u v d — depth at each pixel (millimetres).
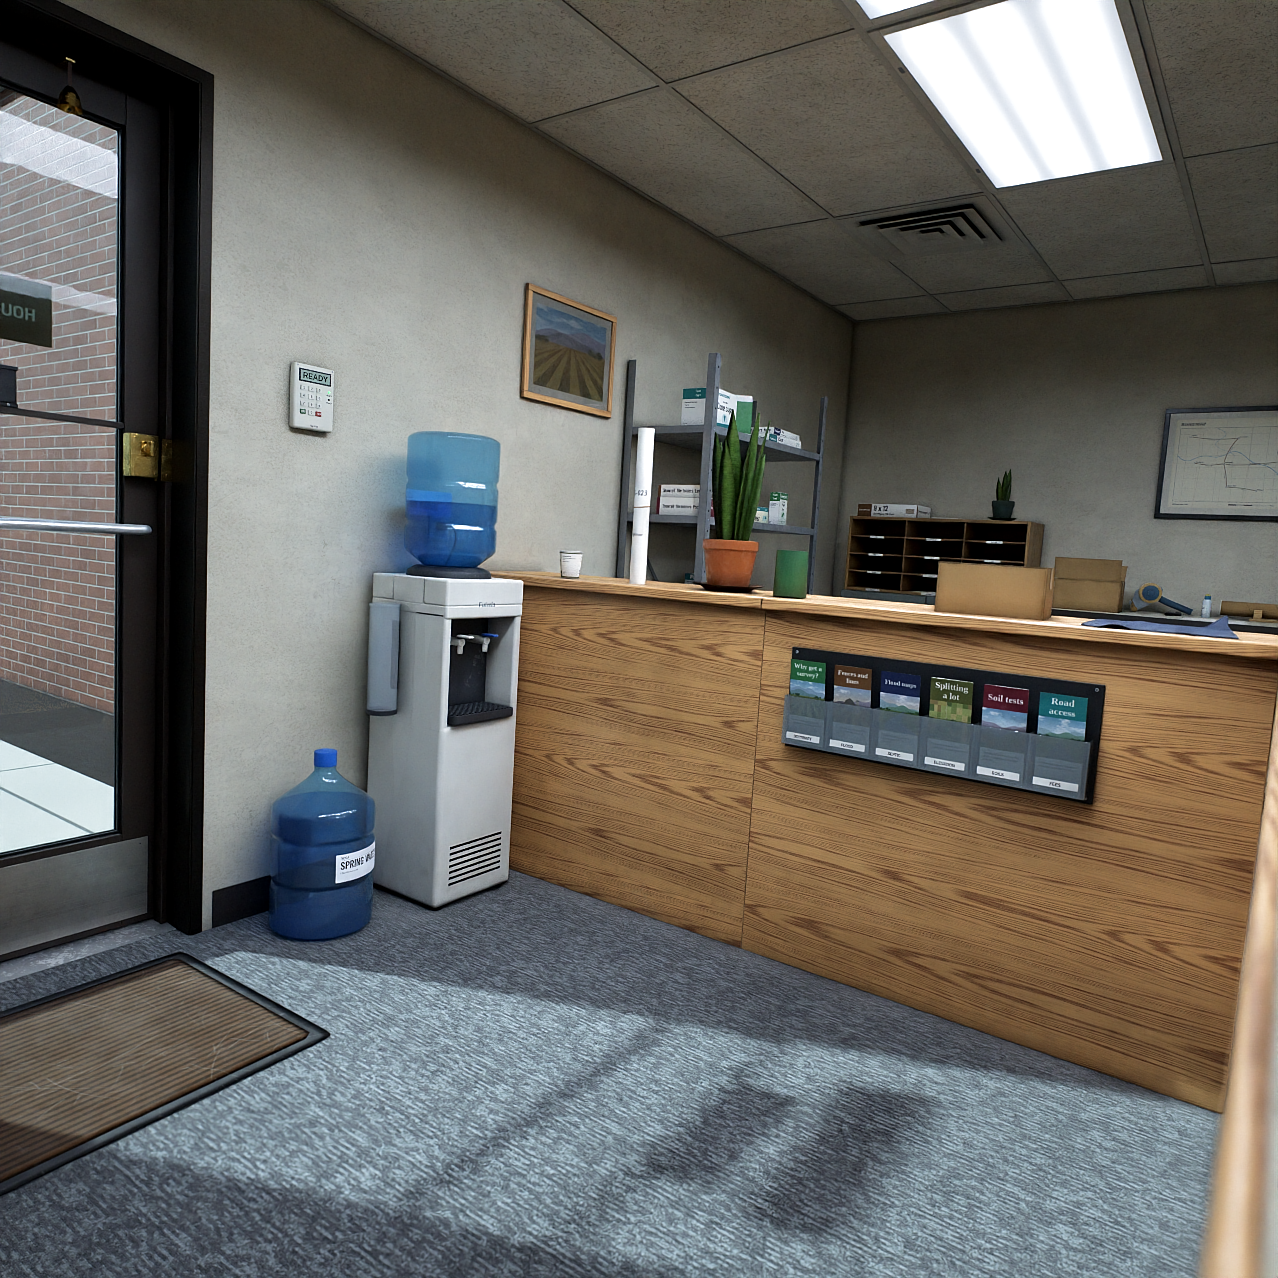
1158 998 1909
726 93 2753
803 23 2367
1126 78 2522
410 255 2718
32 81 2021
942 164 3152
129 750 2345
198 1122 1642
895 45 2428
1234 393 4265
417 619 2583
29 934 2198
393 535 2776
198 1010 2000
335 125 2473
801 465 4963
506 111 2944
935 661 2150
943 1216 1517
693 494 3531
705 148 3139
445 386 2880
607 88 2765
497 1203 1486
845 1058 1978
